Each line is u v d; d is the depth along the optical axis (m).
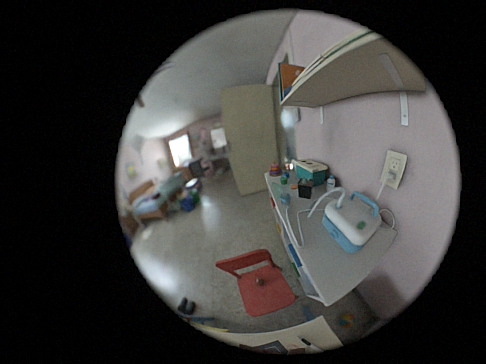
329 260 0.191
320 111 0.464
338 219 0.223
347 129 0.351
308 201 0.434
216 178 2.874
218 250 0.759
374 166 0.278
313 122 0.566
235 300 0.329
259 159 1.644
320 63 0.124
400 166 0.163
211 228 1.034
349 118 0.317
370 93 0.176
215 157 2.951
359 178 0.362
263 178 1.821
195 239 0.808
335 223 0.231
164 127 1.170
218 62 0.459
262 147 1.577
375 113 0.201
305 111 0.603
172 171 2.435
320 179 0.538
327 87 0.223
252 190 1.828
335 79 0.164
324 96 0.307
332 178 0.455
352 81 0.150
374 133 0.239
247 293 0.288
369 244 0.195
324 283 0.138
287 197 0.401
